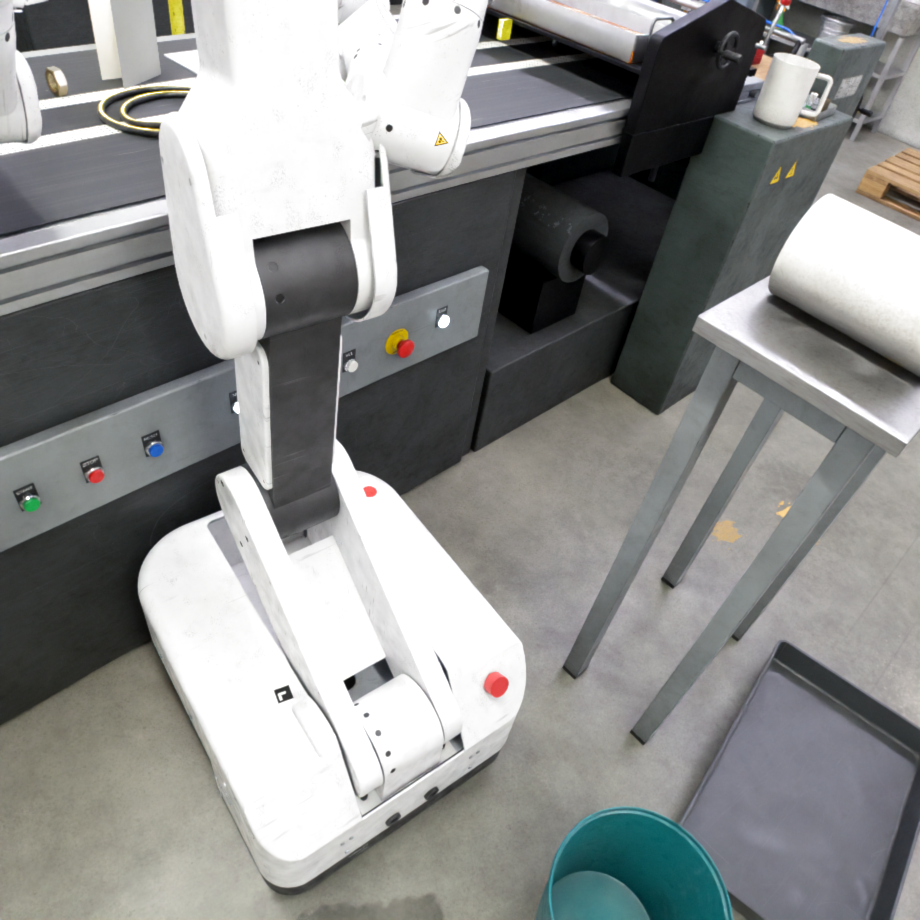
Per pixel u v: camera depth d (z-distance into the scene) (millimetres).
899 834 1408
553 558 1826
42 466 1020
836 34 4660
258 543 1037
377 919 1204
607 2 1677
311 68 663
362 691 1273
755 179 1741
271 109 662
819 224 893
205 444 1229
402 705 1096
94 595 1293
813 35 5097
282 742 1029
